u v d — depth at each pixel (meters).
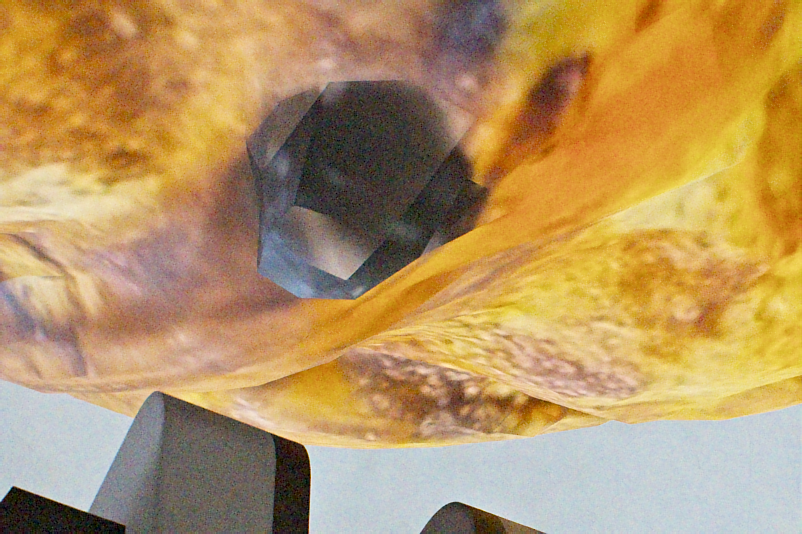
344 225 0.107
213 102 0.106
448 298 0.130
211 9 0.100
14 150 0.106
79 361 0.135
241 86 0.105
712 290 0.144
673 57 0.110
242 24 0.101
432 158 0.107
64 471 0.428
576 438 0.407
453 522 0.085
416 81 0.104
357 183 0.106
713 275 0.141
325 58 0.102
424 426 0.180
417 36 0.100
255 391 0.166
